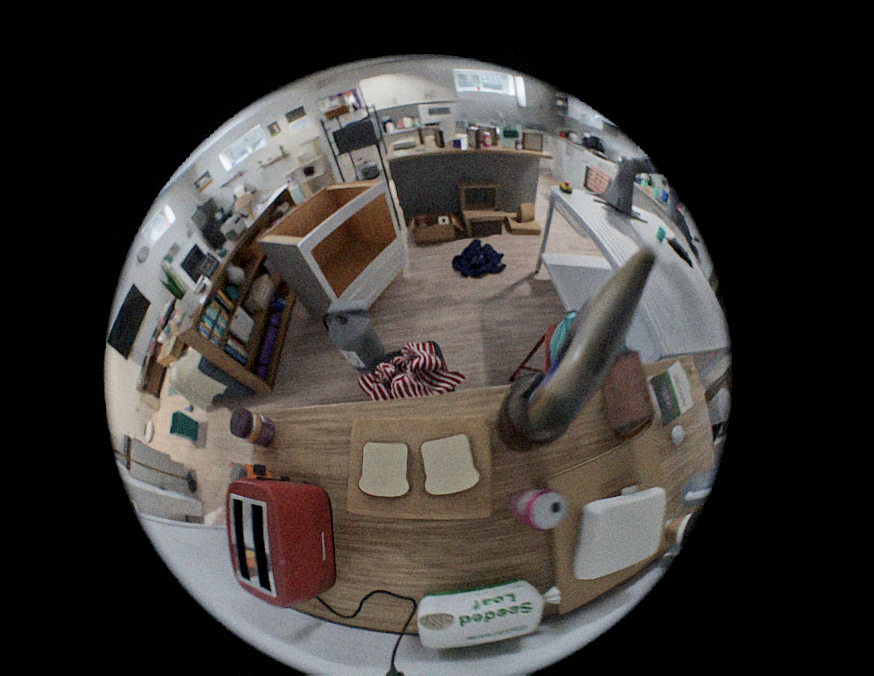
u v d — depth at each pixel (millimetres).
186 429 1550
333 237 1791
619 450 374
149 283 1898
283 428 569
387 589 373
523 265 1874
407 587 371
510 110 2021
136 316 1653
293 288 1659
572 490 368
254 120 1544
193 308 947
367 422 526
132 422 1568
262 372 1637
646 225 884
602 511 278
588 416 460
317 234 1085
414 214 2228
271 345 1768
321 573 341
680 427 342
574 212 959
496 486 441
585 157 1653
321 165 2741
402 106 2123
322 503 434
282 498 328
